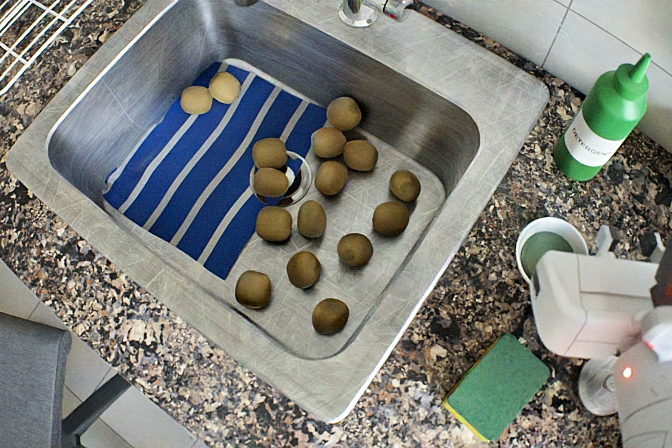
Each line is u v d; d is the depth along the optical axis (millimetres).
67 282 617
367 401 572
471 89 702
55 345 858
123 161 857
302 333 768
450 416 566
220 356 589
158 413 1398
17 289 1515
